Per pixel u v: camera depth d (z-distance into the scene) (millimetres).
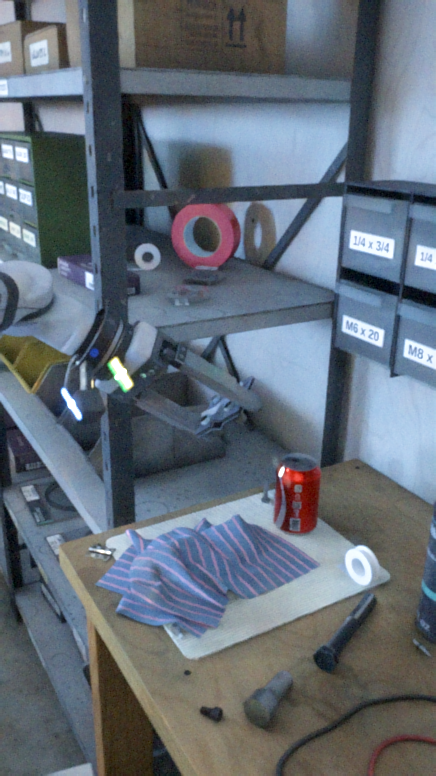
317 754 663
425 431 1082
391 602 872
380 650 793
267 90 948
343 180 1143
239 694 730
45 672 1926
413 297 942
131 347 634
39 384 1516
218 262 1330
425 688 742
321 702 722
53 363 1513
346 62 1088
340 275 1034
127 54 887
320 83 986
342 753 664
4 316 574
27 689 1868
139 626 823
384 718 704
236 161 1415
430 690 739
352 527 1029
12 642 2032
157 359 641
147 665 766
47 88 975
